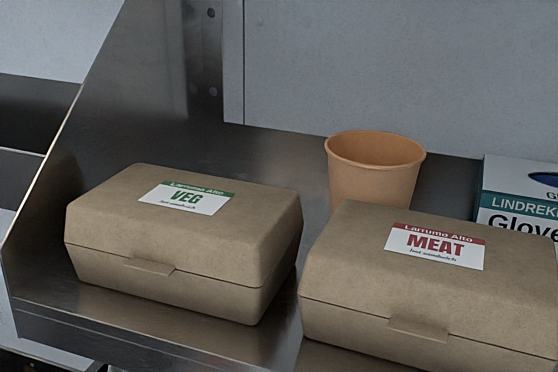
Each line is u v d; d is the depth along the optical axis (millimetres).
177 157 682
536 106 592
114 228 432
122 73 545
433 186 665
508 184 536
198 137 727
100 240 440
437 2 583
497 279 367
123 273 448
